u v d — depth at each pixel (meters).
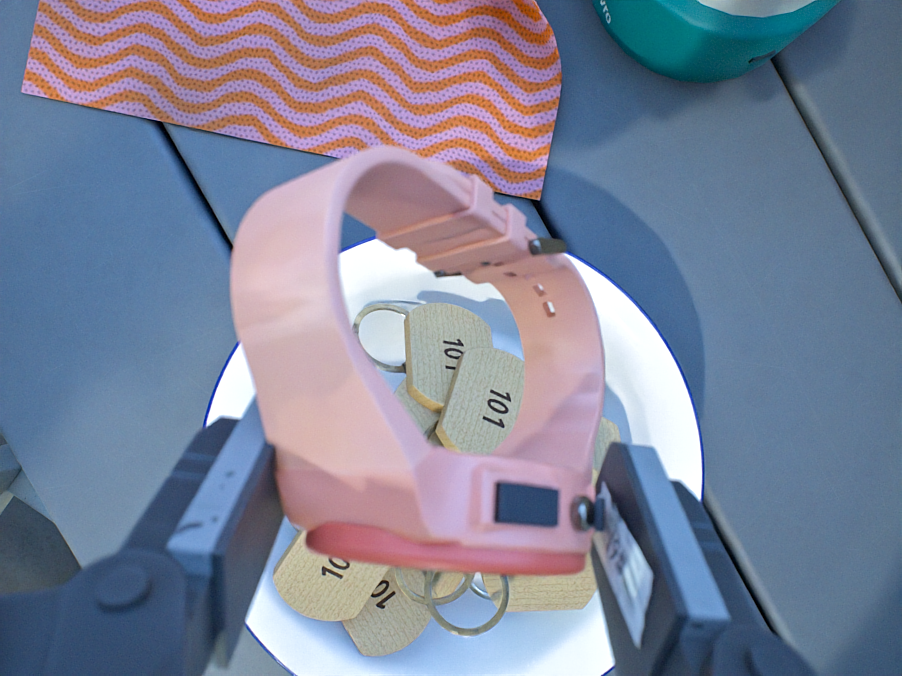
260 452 0.087
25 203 0.250
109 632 0.059
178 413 0.254
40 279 0.251
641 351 0.222
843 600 0.267
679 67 0.251
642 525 0.088
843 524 0.267
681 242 0.262
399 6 0.254
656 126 0.261
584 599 0.222
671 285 0.262
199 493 0.078
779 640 0.071
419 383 0.209
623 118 0.260
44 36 0.248
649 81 0.261
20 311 0.251
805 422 0.266
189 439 0.254
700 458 0.221
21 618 0.064
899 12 0.265
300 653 0.217
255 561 0.088
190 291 0.254
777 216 0.264
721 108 0.262
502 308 0.244
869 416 0.267
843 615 0.268
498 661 0.229
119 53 0.250
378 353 0.254
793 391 0.265
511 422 0.209
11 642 0.061
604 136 0.260
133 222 0.252
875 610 0.268
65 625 0.059
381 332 0.249
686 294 0.263
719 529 0.269
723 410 0.264
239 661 0.257
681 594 0.076
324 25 0.253
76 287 0.252
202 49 0.251
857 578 0.268
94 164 0.251
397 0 0.254
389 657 0.228
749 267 0.264
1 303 0.250
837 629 0.267
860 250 0.266
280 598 0.221
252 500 0.080
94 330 0.252
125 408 0.253
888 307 0.266
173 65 0.251
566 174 0.260
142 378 0.253
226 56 0.252
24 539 0.789
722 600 0.081
